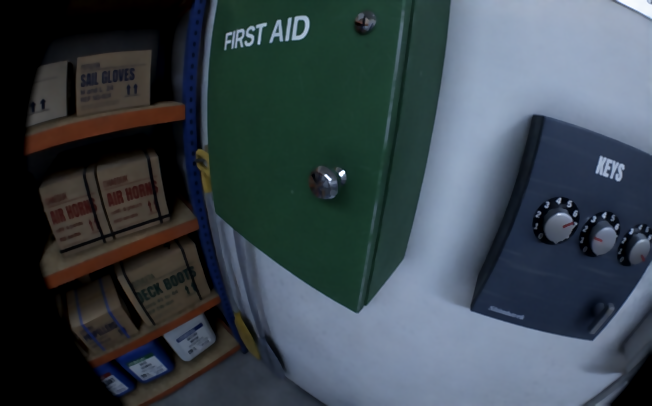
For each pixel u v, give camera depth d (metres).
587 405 0.188
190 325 0.812
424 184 0.355
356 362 0.565
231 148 0.341
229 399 0.734
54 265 0.229
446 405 0.432
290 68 0.244
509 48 0.252
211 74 0.343
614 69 0.177
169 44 0.856
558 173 0.188
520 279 0.225
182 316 0.704
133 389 0.401
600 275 0.167
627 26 0.145
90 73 0.356
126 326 0.464
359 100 0.210
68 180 0.320
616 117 0.190
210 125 0.371
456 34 0.283
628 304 0.185
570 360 0.247
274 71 0.258
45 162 0.365
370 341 0.504
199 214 0.758
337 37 0.207
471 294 0.346
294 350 0.767
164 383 0.572
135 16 0.572
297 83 0.243
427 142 0.319
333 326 0.565
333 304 0.536
